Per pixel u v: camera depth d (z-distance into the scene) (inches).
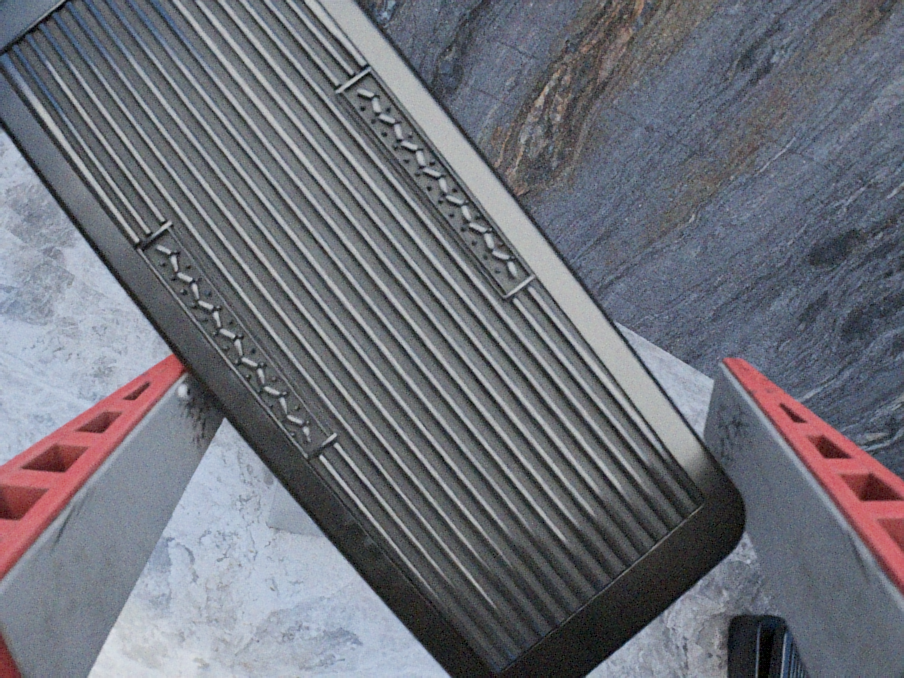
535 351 4.23
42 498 3.09
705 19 14.87
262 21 4.33
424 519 4.15
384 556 4.18
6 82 4.33
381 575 4.18
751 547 20.48
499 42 17.59
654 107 17.07
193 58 4.36
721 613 19.04
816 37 14.03
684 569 4.22
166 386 4.30
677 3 14.88
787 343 20.80
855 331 19.28
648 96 16.92
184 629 14.86
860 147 15.36
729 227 18.70
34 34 4.35
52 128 4.25
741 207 18.07
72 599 3.10
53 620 2.93
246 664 14.88
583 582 4.20
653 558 4.22
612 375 4.30
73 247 18.77
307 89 4.36
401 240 4.31
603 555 4.16
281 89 4.36
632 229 20.26
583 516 4.22
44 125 4.25
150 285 4.26
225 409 4.22
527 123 19.11
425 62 19.02
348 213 4.26
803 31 14.07
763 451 4.08
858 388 20.80
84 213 4.28
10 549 2.73
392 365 4.21
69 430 3.71
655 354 23.27
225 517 16.42
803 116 15.48
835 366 20.58
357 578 16.64
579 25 16.31
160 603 14.97
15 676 2.67
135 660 14.20
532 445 4.19
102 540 3.41
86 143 4.26
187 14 4.32
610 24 15.95
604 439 4.21
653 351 23.31
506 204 4.35
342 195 4.32
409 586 4.18
